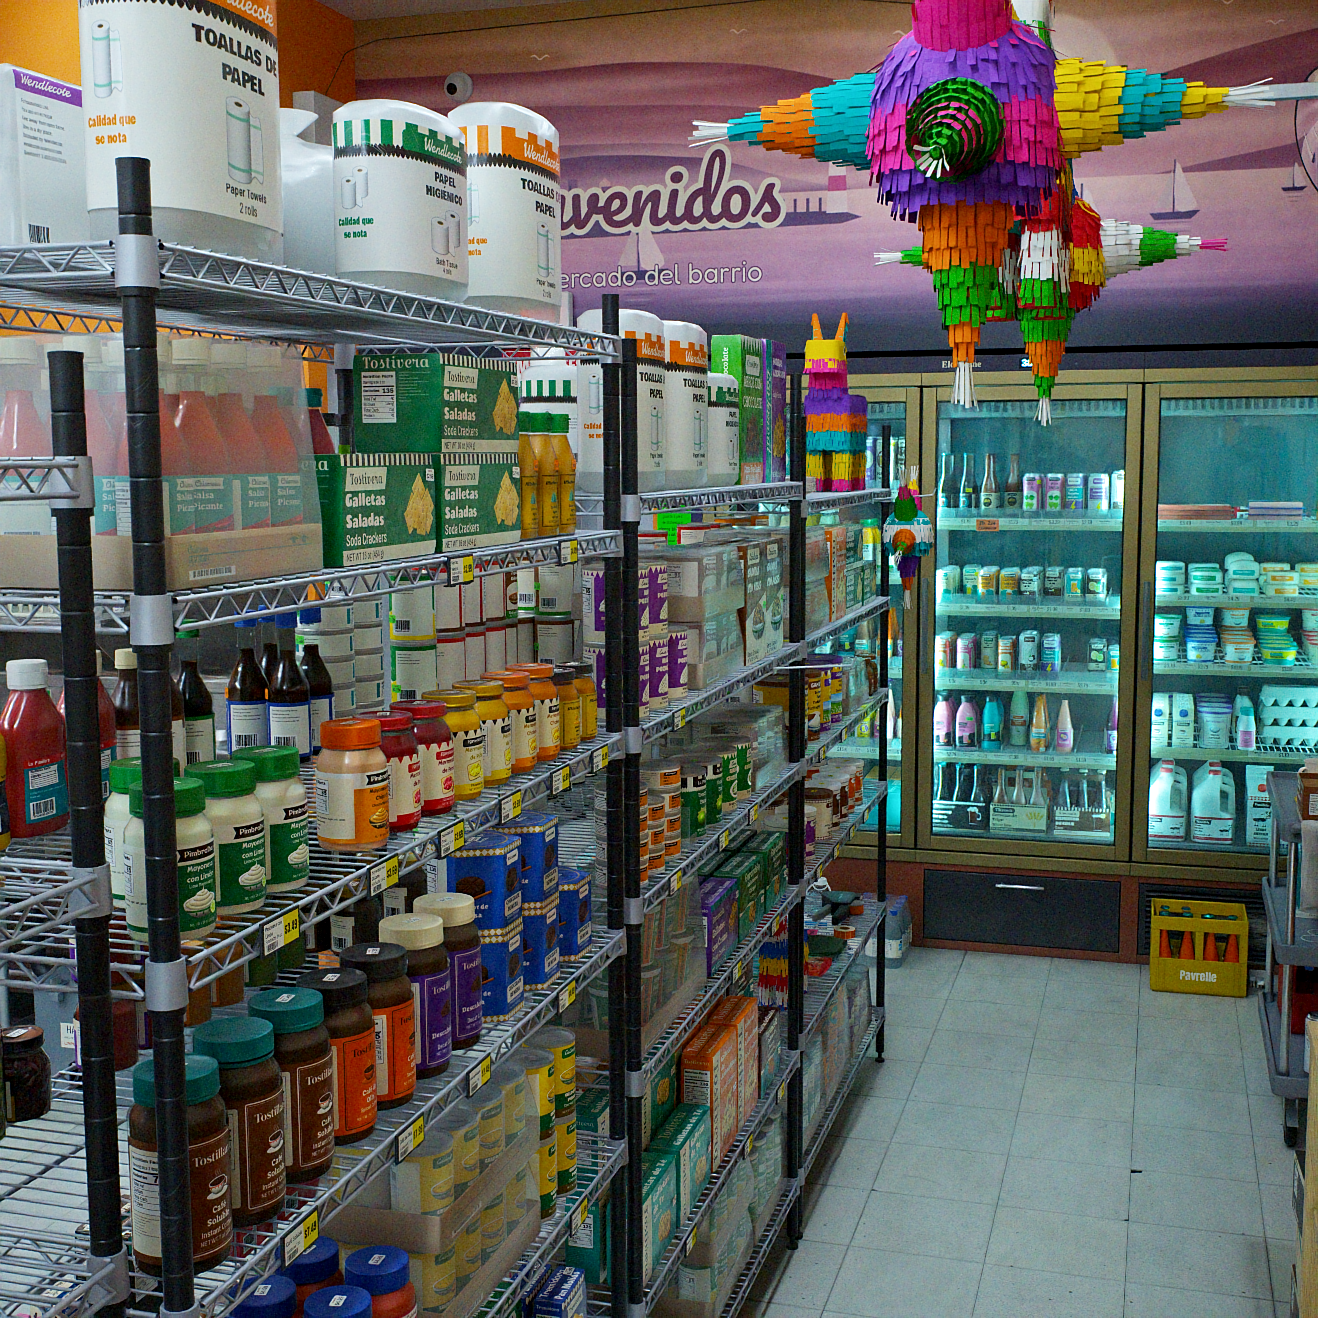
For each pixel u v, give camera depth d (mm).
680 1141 2945
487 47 6268
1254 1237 3894
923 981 5794
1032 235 2192
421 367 1892
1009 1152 4374
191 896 1427
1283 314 5592
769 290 6071
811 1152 3975
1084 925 6013
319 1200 1629
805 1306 3590
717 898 3119
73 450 1286
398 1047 1832
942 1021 5385
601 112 6173
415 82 6364
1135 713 5916
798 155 5987
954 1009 5501
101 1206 1355
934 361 5945
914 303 5930
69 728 1311
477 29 6256
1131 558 5819
